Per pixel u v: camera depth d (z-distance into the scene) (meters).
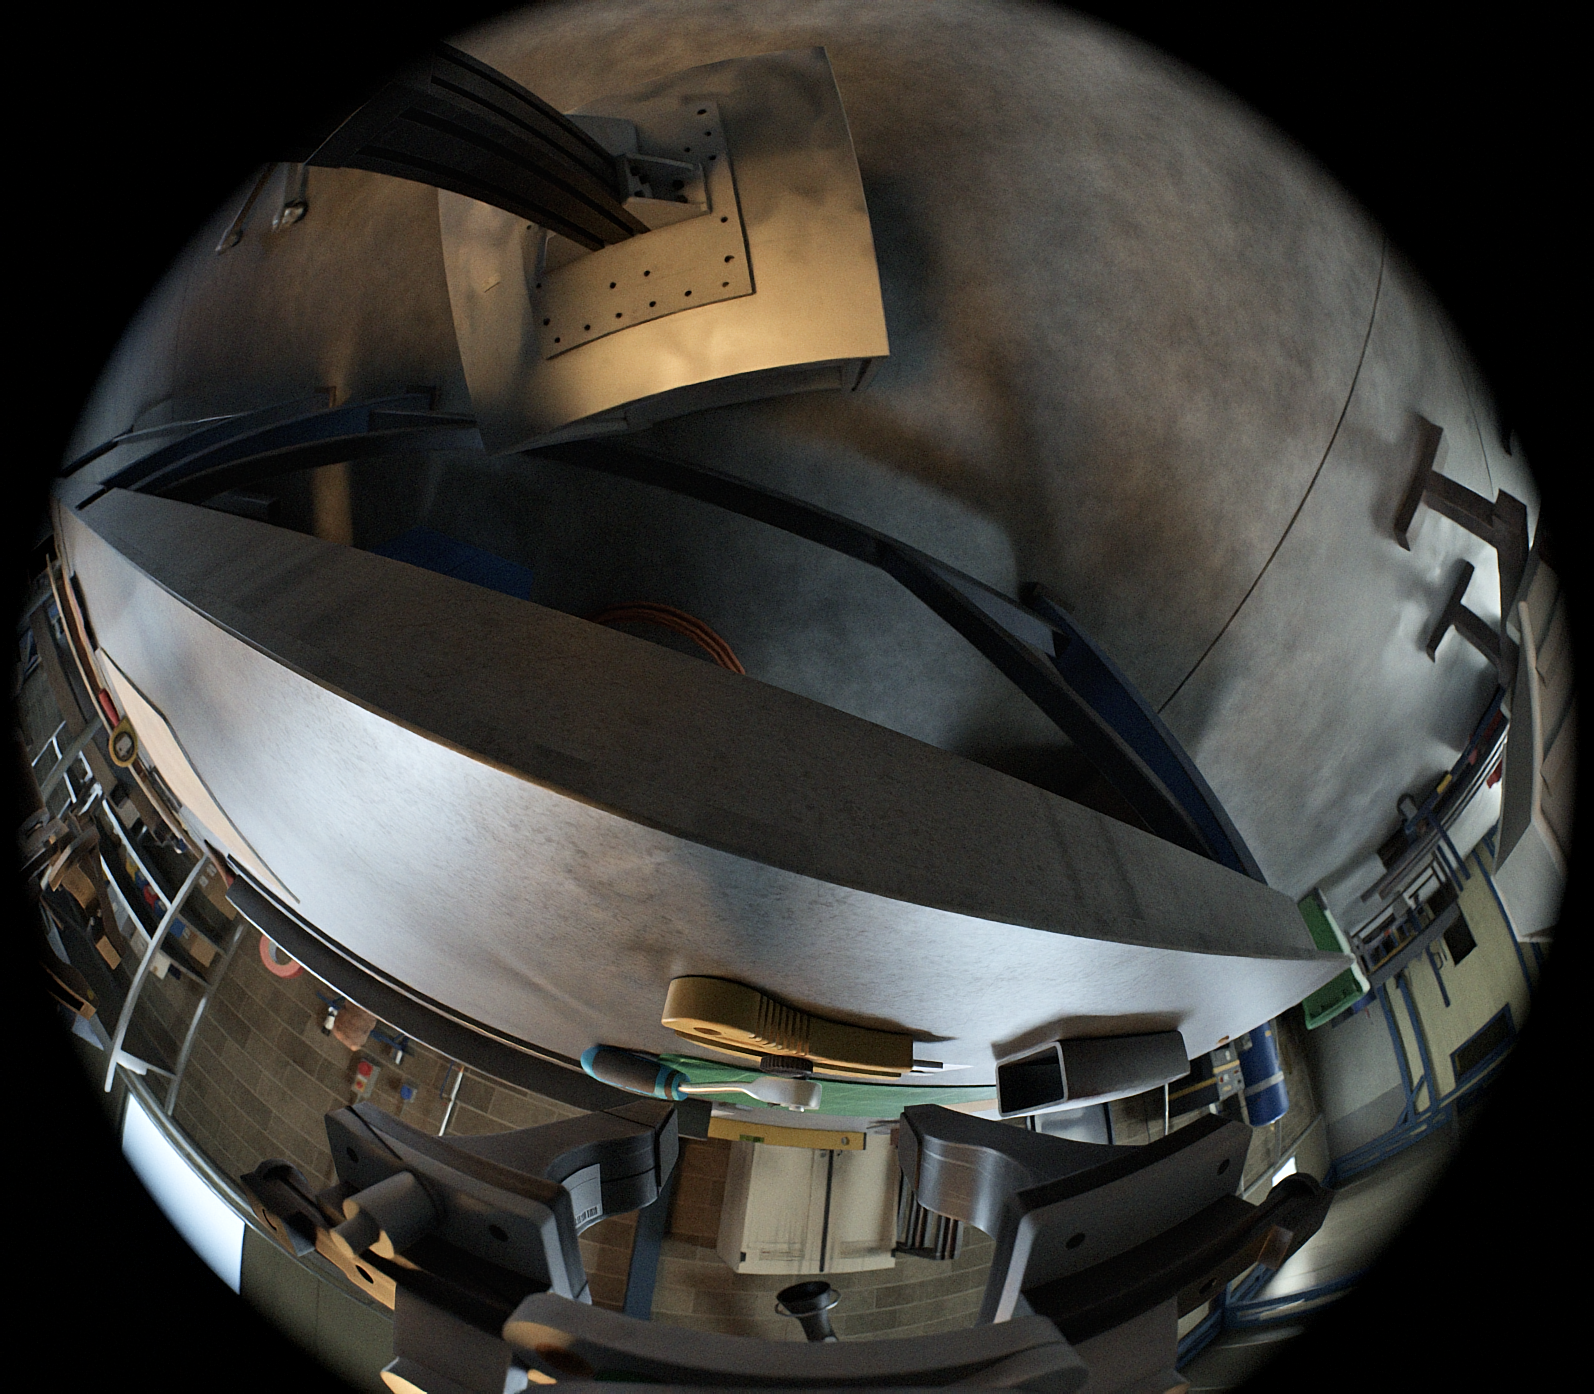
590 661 0.184
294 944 0.369
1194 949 0.128
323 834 0.137
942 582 0.620
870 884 0.102
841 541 0.680
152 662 0.081
